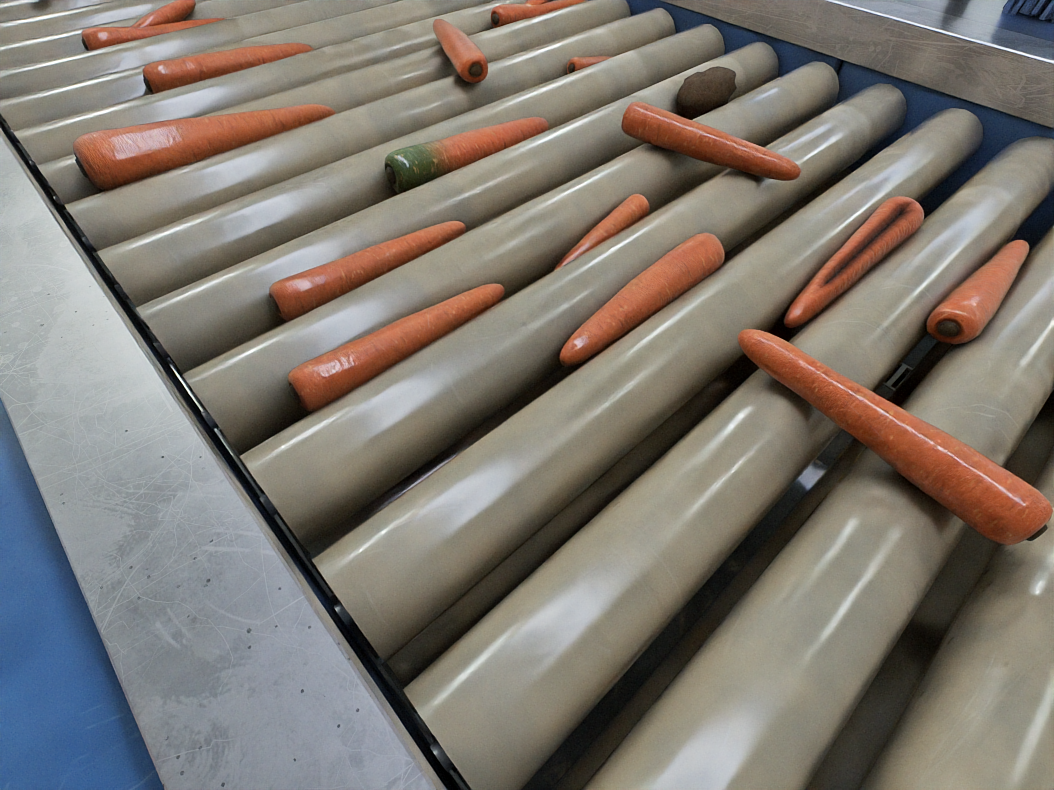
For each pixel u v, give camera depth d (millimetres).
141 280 373
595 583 236
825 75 591
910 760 211
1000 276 372
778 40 631
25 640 231
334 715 158
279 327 334
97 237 405
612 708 1000
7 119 502
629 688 1021
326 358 307
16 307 262
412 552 245
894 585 241
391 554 243
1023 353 328
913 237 413
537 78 599
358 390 306
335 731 156
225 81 547
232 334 354
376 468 290
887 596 238
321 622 174
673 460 284
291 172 473
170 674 164
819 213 418
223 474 207
